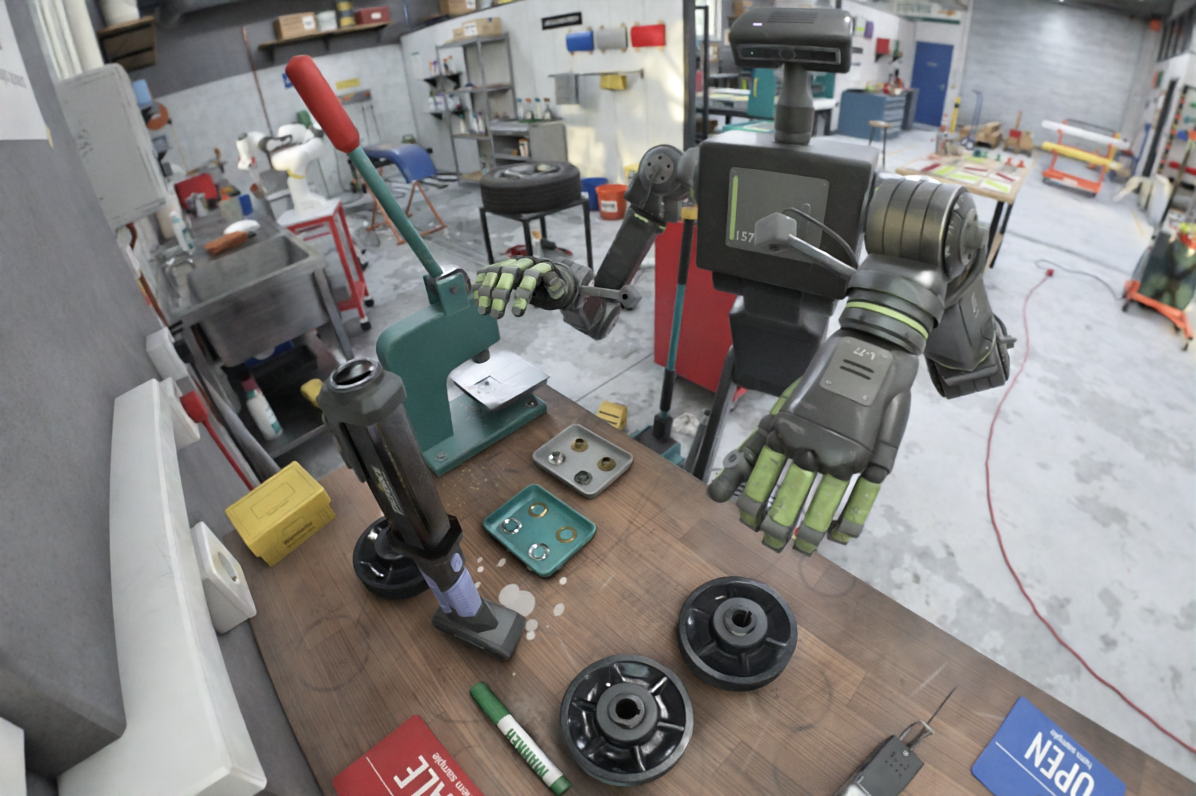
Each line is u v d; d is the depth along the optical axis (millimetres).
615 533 603
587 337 2798
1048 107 7954
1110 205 5135
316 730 414
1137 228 4358
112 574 269
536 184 2691
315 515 617
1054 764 307
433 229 4598
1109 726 907
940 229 256
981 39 8282
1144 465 1624
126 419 422
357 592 550
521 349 2746
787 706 415
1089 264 3413
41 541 204
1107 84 6762
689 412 2219
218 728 197
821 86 5673
